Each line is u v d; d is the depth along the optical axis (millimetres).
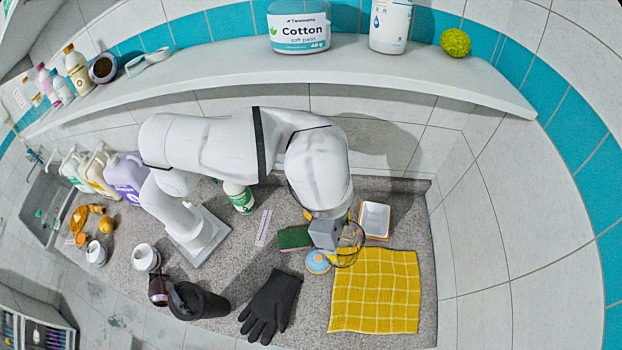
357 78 233
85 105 289
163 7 278
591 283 80
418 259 588
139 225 685
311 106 503
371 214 661
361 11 298
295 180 249
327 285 564
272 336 473
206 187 780
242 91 479
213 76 245
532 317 170
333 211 283
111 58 294
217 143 229
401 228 653
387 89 435
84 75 299
